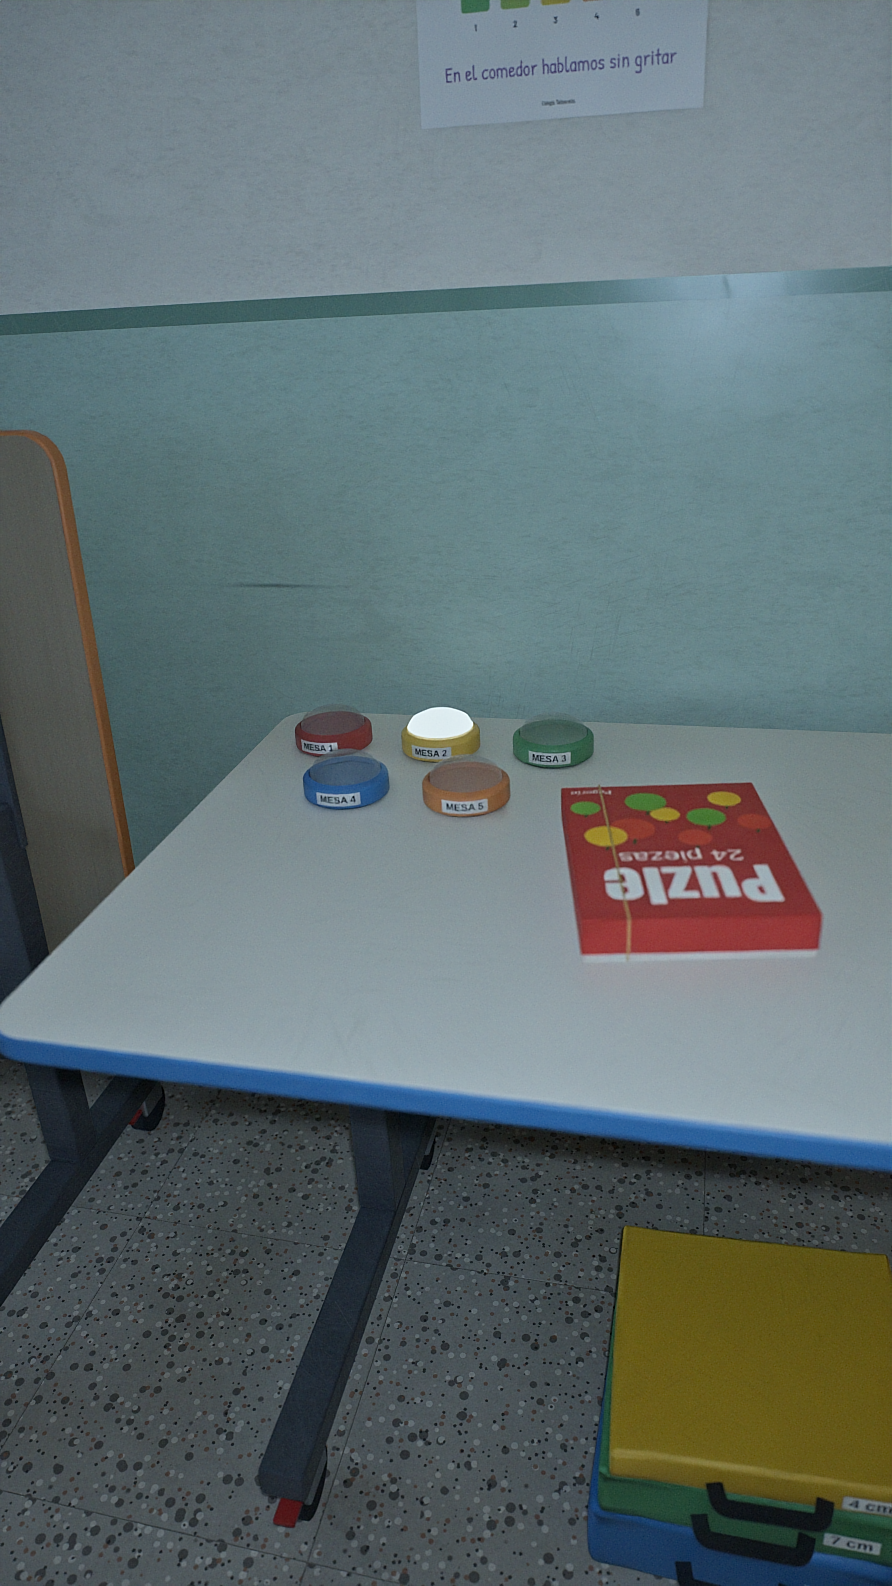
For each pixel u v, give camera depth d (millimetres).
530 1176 1600
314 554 1386
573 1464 1203
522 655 1380
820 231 1107
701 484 1241
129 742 1577
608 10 1066
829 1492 969
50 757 1271
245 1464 1221
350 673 1447
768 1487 981
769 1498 989
